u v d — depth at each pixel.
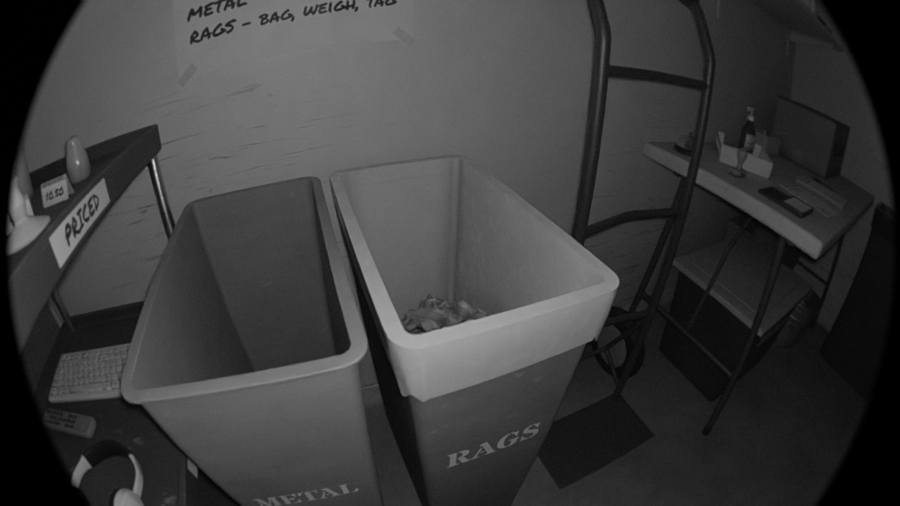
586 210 0.682
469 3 0.701
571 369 0.525
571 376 0.538
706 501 0.787
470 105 0.820
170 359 0.408
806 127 0.998
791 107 1.040
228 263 0.731
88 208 0.299
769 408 1.018
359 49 0.676
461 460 0.555
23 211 0.246
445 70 0.760
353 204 0.786
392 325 0.390
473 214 0.800
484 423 0.514
